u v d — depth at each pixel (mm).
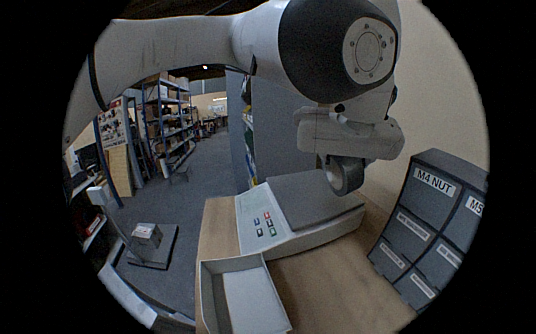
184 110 4204
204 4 996
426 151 180
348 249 287
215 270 226
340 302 157
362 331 76
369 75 67
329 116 213
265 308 162
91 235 355
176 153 3255
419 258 113
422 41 150
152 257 783
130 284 214
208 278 201
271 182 450
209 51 112
